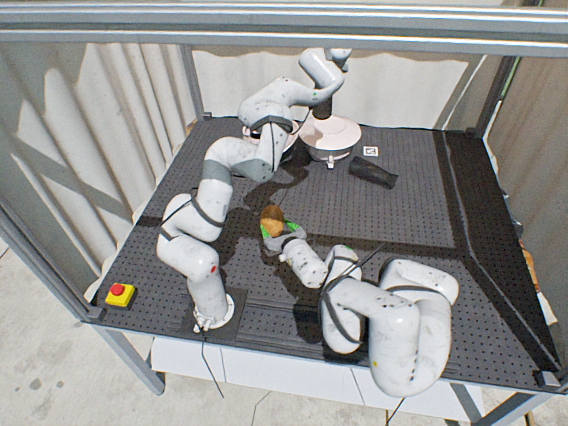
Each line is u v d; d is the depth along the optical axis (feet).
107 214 4.367
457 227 4.600
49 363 6.213
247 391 5.791
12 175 3.000
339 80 3.264
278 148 2.872
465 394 4.917
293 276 4.195
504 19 1.225
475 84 5.467
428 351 2.117
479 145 5.747
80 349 6.371
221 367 5.313
